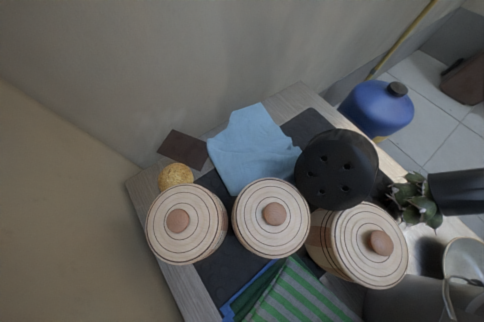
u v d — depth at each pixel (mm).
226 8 291
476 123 1409
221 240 215
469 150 1287
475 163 1235
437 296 164
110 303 159
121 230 246
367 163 154
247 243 181
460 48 1618
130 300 183
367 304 229
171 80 343
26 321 98
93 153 296
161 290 246
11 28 164
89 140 308
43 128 211
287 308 226
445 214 221
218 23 305
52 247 140
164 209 193
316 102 410
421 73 1704
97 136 335
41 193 159
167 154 346
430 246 269
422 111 1470
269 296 227
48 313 111
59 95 239
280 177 303
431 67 1751
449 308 136
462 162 1240
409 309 175
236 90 501
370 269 164
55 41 194
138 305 189
